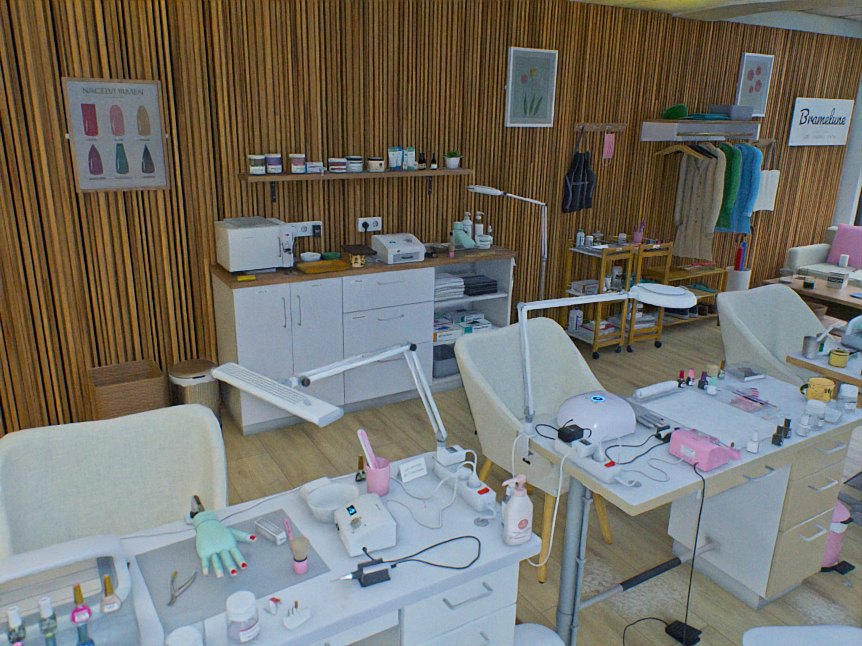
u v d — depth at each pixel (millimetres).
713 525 2594
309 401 1384
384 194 4215
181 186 3610
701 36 5264
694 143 5561
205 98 3526
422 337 4096
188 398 3616
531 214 4865
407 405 4170
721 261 6150
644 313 5796
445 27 4123
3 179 3182
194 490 2032
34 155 3204
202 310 3821
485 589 1624
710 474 1964
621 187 5255
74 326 3497
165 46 3366
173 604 1406
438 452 1905
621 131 5092
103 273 3497
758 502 2409
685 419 2303
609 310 5558
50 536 1890
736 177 5259
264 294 3505
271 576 1496
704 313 5730
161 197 3545
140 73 3341
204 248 3733
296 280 3561
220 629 1344
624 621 2439
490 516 1707
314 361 3760
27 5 3039
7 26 3025
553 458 2064
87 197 3366
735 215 5581
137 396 3407
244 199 3773
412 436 3778
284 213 3927
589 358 5033
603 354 5123
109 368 3585
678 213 5482
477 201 4588
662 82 5177
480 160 4531
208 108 3546
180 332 3784
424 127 4229
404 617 1510
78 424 1944
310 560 1551
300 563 1495
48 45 3127
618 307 5602
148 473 2012
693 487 1921
